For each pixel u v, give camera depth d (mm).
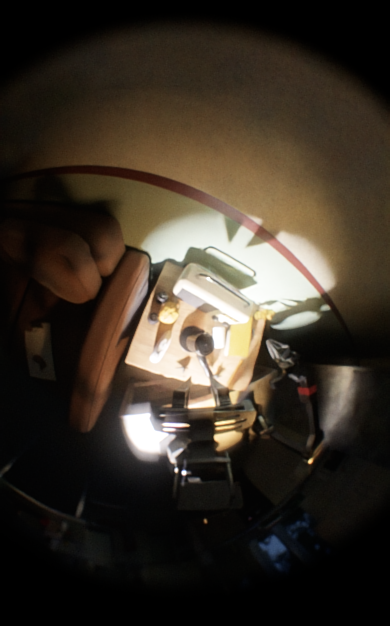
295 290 382
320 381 700
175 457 346
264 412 576
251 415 132
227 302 379
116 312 425
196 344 354
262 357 1244
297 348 1204
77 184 215
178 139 112
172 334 478
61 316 495
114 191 248
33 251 211
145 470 352
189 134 100
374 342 282
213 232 314
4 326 350
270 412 587
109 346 409
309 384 283
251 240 288
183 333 477
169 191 231
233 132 79
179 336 472
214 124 74
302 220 170
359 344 423
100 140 102
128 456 718
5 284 372
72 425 287
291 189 129
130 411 458
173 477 735
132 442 389
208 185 194
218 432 140
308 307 430
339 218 107
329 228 141
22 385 563
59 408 663
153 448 404
